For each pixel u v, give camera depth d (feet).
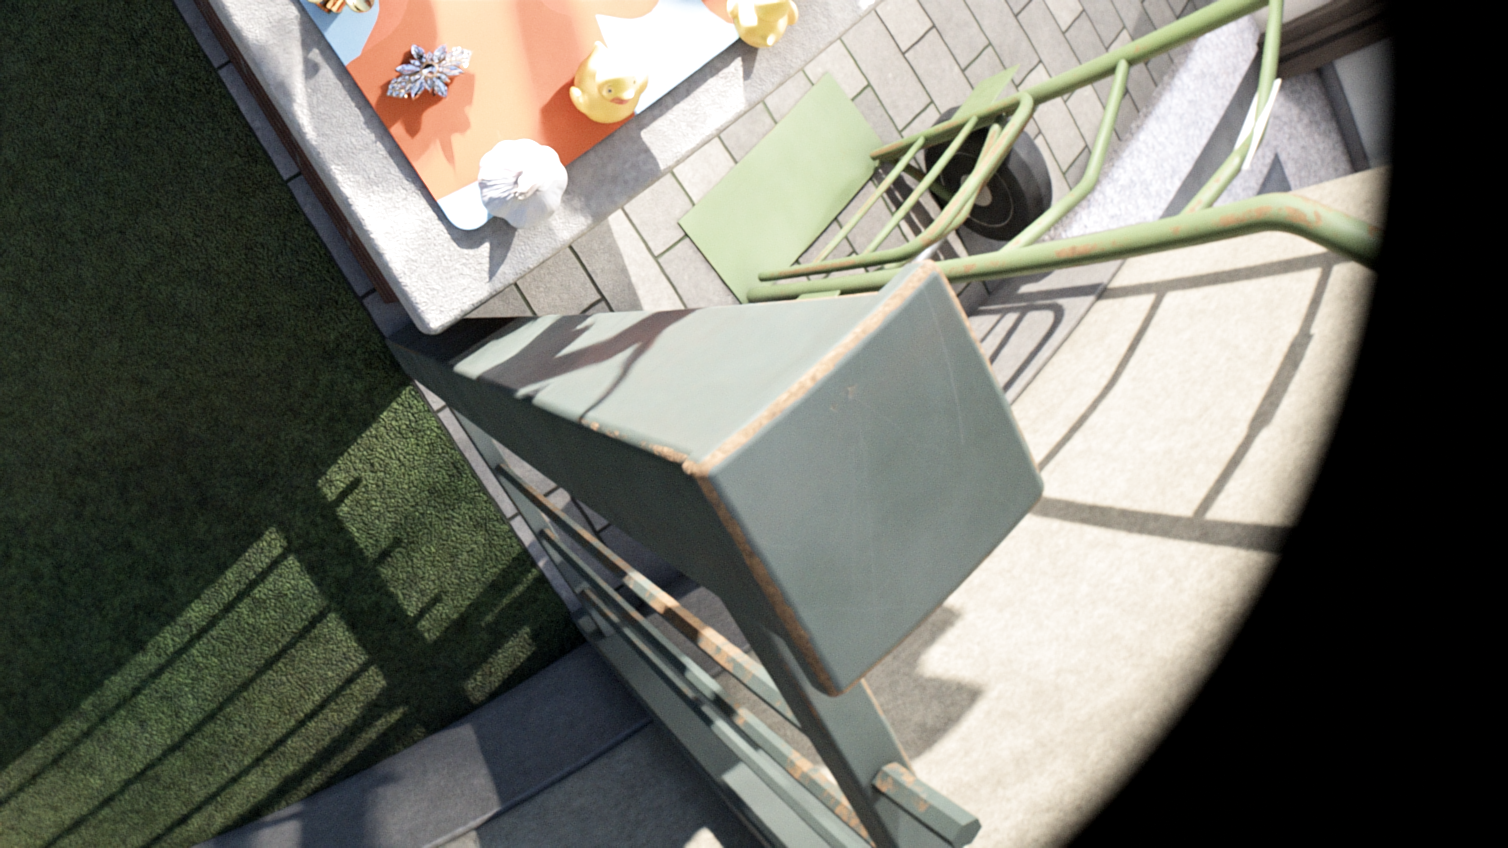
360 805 3.426
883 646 0.454
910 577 0.465
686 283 4.420
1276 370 1.781
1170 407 2.209
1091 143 4.564
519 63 1.903
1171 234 1.586
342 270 4.454
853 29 4.747
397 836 2.994
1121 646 1.503
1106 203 4.467
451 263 1.819
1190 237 1.517
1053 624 1.837
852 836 1.463
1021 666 1.789
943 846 0.730
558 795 2.791
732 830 2.007
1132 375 2.592
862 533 0.476
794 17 1.859
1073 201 2.444
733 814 2.086
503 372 1.363
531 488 3.120
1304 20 4.149
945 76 4.677
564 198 1.849
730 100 1.897
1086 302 3.337
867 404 0.497
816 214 4.477
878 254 3.194
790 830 1.642
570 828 2.520
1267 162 4.494
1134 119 4.598
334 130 1.885
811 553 0.474
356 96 1.902
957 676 1.983
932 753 1.741
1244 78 4.657
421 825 3.002
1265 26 4.682
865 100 4.645
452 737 3.705
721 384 0.645
